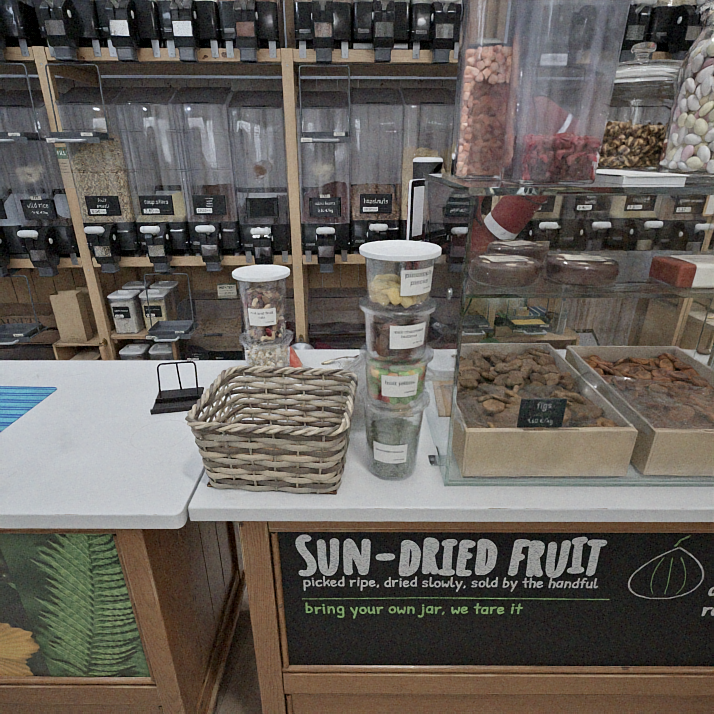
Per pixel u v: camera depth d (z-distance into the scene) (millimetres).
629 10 1683
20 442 898
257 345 1051
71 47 1654
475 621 926
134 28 1656
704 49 619
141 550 801
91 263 2040
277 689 987
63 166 1883
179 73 2121
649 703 1024
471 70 705
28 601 875
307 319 2638
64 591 864
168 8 1675
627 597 898
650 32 1788
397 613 919
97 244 1894
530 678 975
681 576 876
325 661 976
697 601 901
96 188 1903
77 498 752
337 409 901
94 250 1905
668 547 848
